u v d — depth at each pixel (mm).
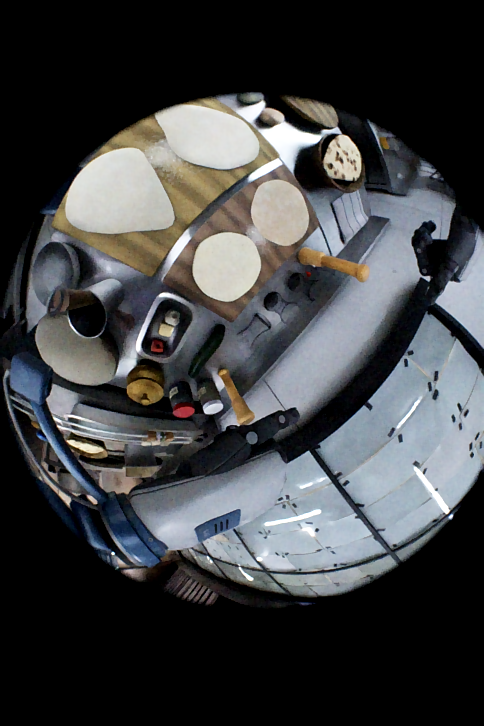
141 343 249
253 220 214
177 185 106
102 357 197
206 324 354
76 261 76
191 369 385
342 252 383
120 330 233
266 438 130
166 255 193
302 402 374
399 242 243
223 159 92
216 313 327
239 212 193
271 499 85
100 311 160
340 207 252
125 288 192
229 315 349
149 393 297
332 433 289
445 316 135
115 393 294
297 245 298
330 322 390
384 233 288
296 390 398
